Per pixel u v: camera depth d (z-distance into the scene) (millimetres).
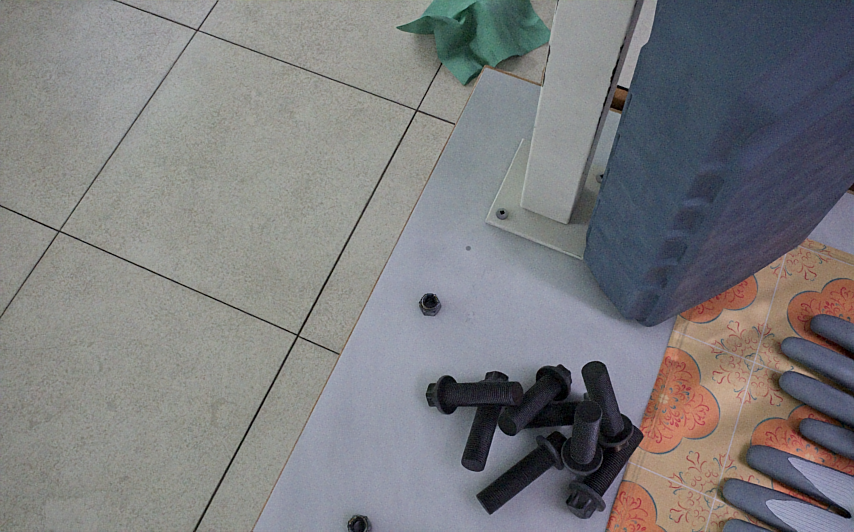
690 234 442
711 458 540
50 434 1319
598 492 515
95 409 1333
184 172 1514
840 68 324
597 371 490
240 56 1620
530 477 522
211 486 1277
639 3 401
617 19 401
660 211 441
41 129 1562
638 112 413
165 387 1345
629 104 438
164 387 1345
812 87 328
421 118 1548
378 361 575
